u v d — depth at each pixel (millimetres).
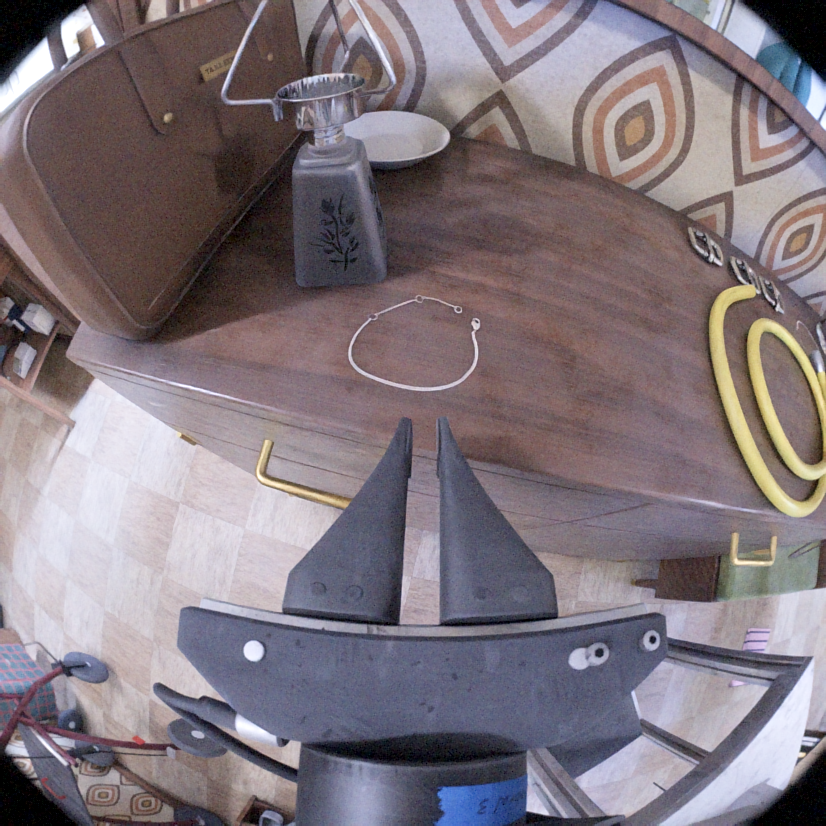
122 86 71
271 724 59
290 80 187
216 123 142
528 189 261
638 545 436
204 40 92
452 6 153
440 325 207
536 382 197
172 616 847
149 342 198
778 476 183
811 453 191
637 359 207
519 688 65
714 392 203
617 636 71
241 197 205
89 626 776
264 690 65
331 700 65
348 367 196
